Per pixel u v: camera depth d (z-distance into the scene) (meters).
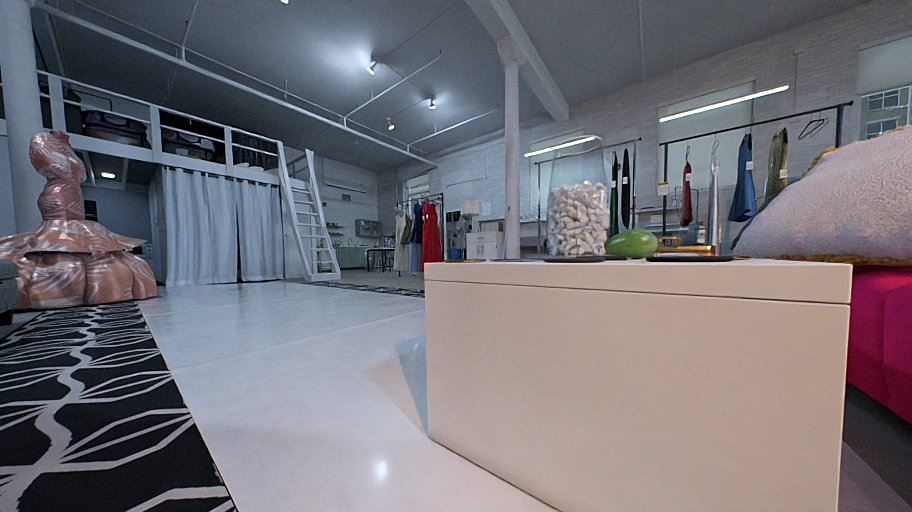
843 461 0.542
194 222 4.830
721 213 5.002
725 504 0.317
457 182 8.762
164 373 1.021
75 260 2.608
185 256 4.736
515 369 0.478
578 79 5.556
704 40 4.590
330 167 9.789
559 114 6.299
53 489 0.506
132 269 2.999
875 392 0.673
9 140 2.945
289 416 0.732
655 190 5.683
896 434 0.622
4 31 2.896
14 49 2.934
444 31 4.314
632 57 4.959
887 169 0.711
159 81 5.392
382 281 4.870
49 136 2.630
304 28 4.212
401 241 5.667
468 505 0.461
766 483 0.295
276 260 5.859
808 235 0.819
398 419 0.709
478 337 0.524
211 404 0.798
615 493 0.389
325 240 5.813
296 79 5.403
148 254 6.066
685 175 2.866
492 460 0.519
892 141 0.799
